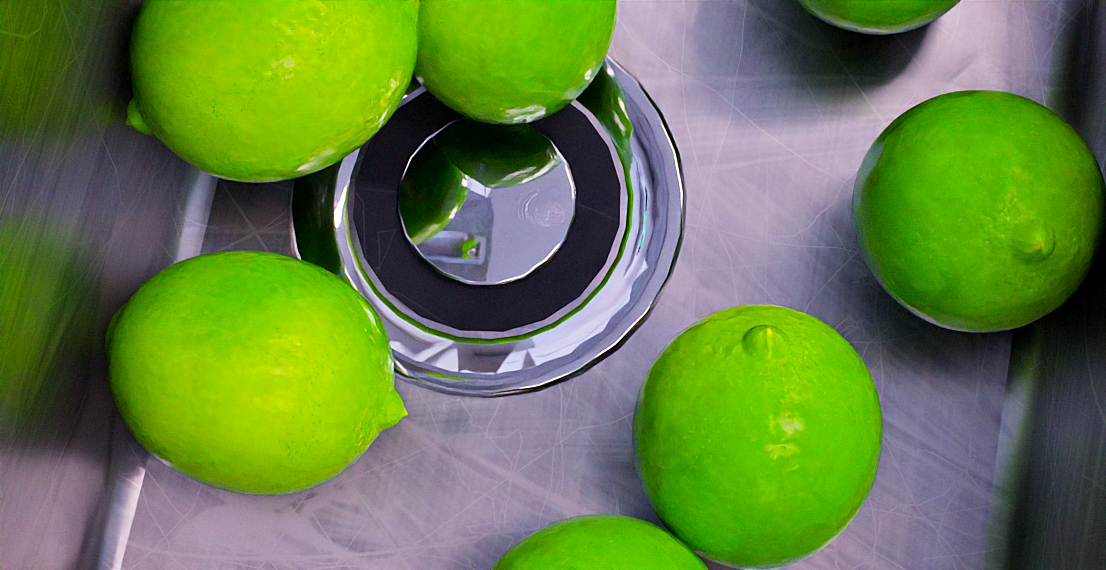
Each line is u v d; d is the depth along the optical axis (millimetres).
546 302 416
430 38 386
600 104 427
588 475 407
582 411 410
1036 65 430
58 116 351
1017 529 400
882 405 410
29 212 345
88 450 391
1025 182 362
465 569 402
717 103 428
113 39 370
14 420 353
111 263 387
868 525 404
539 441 409
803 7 408
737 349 357
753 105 428
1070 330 395
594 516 368
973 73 429
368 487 406
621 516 371
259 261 377
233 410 362
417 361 412
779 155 425
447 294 417
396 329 414
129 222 393
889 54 431
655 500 372
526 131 423
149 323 369
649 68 430
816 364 357
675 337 374
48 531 377
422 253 416
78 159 362
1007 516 403
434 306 416
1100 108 407
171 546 404
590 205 422
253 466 369
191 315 366
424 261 416
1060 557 373
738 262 419
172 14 359
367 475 407
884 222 375
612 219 421
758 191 423
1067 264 368
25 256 346
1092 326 382
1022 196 361
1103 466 360
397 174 424
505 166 421
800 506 356
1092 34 424
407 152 425
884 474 407
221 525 405
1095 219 370
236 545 403
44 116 345
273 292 369
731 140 426
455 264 416
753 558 369
